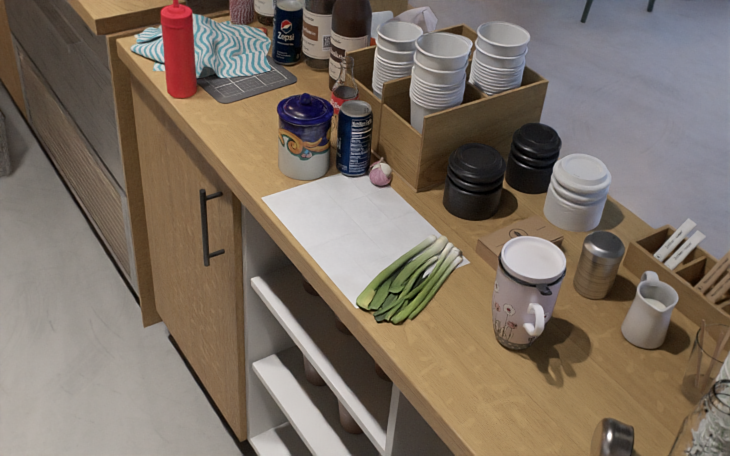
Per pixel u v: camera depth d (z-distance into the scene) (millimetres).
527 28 4075
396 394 1325
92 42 2021
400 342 1237
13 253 2654
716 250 2900
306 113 1452
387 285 1315
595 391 1192
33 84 2774
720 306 1273
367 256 1374
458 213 1461
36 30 2478
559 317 1298
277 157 1565
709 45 4069
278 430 2071
